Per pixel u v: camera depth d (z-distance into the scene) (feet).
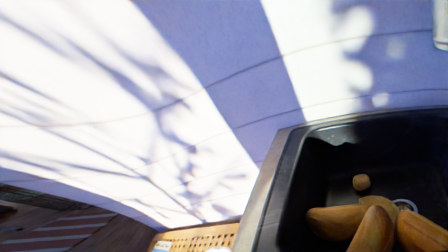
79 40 0.981
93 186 2.091
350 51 1.103
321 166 1.728
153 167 1.831
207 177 2.105
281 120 1.567
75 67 1.080
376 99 1.439
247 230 1.032
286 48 1.046
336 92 1.379
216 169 2.005
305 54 1.101
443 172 1.585
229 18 0.865
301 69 1.196
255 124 1.572
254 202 1.146
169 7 0.843
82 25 0.935
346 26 0.952
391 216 1.425
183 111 1.317
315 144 1.549
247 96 1.324
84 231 6.737
